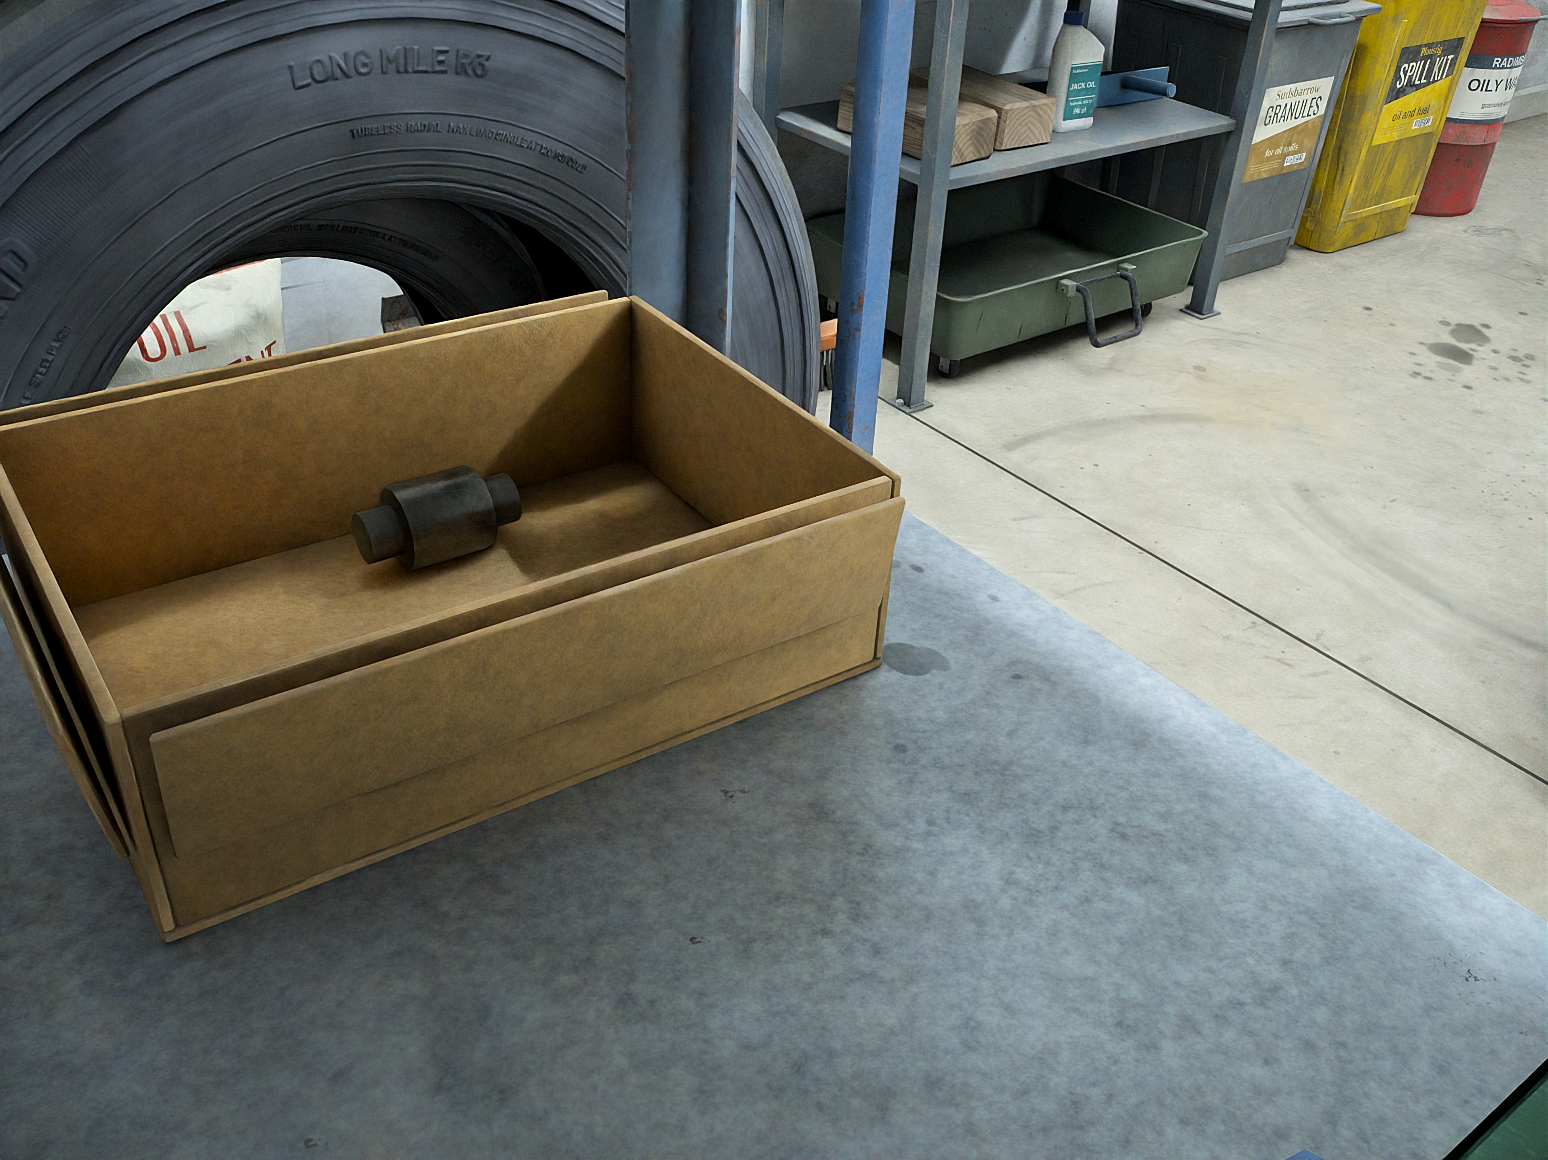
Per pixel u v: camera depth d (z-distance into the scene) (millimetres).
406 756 383
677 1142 333
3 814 412
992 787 444
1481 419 2881
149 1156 323
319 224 1467
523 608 389
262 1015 358
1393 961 392
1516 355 3169
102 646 474
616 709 429
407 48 1138
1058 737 466
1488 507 2573
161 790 341
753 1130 337
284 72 1087
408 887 397
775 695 469
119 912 383
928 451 2643
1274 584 2318
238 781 353
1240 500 2547
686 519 562
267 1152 326
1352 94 3437
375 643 367
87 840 405
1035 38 3335
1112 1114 346
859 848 419
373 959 375
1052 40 3372
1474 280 3557
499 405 551
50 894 387
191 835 355
